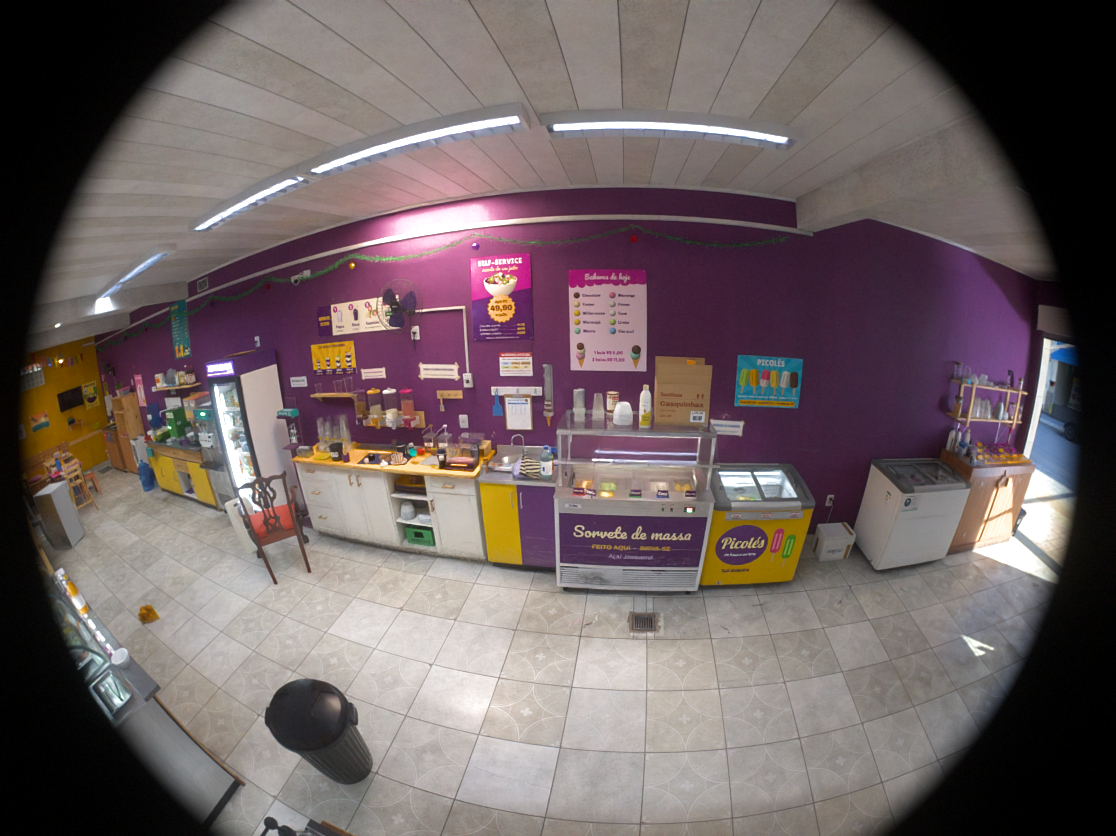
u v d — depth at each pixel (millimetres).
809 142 1399
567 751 1680
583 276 3015
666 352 3091
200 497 3985
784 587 2787
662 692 2031
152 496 4143
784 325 2839
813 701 1685
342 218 3028
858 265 2530
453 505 3226
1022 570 1826
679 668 2201
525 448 3506
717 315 2927
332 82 915
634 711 1918
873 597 2389
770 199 2541
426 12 655
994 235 1501
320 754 1157
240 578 2865
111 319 3771
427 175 2285
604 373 3229
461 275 3171
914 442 2843
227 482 3717
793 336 2849
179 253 2378
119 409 4576
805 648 2124
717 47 816
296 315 3545
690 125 1467
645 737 1728
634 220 2815
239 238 2681
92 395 4815
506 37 847
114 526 3152
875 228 2379
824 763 1244
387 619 2681
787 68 825
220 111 789
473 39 840
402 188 2492
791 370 2930
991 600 1747
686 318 2981
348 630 2511
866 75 673
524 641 2537
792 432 3084
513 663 2340
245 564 3081
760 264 2732
